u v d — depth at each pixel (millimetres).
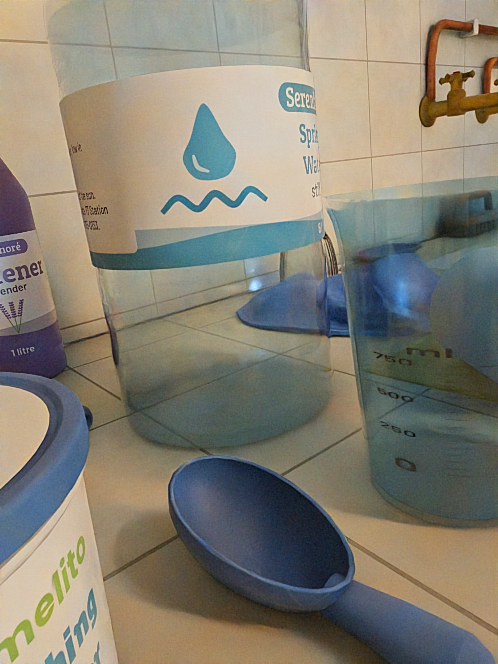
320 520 217
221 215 286
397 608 174
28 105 539
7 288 450
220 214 285
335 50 798
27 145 545
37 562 112
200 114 269
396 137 925
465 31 974
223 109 271
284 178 298
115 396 438
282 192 299
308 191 317
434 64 934
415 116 949
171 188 280
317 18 765
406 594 206
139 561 242
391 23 867
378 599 179
